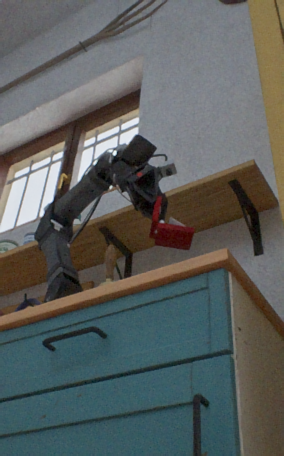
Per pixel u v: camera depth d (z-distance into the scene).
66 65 2.710
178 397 0.751
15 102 2.778
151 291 0.898
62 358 0.921
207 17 2.222
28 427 0.865
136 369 0.820
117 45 2.528
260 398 0.797
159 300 0.879
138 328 0.870
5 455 0.863
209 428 0.698
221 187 1.363
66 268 1.249
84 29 2.868
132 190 1.209
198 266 0.859
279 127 0.939
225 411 0.700
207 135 1.751
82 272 1.677
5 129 2.716
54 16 3.119
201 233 1.501
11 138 2.760
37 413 0.873
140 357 0.828
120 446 0.760
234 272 0.862
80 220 1.699
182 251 1.499
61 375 0.894
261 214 1.424
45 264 1.665
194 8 2.333
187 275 0.876
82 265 1.659
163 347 0.816
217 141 1.705
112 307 0.925
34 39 3.197
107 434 0.783
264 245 1.357
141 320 0.877
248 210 1.417
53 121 2.659
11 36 3.233
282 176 0.866
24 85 2.851
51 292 1.191
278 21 1.138
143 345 0.843
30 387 0.916
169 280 0.890
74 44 2.818
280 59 1.055
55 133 2.664
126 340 0.868
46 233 1.386
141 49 2.370
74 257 1.629
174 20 2.367
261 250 1.345
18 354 0.988
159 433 0.739
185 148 1.772
